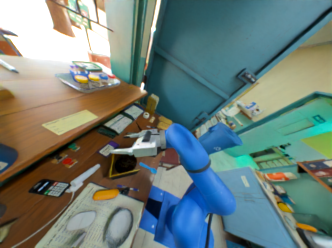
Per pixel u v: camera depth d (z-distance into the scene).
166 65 0.757
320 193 0.833
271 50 0.512
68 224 0.271
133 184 0.449
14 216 0.258
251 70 0.596
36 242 0.248
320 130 1.494
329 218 0.747
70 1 1.340
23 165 0.191
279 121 1.557
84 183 0.370
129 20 0.429
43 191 0.303
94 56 1.884
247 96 2.279
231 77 0.658
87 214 0.299
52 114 0.279
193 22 0.544
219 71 0.659
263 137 1.891
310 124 1.479
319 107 1.267
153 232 0.815
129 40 0.485
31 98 0.282
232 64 0.609
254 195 1.008
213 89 0.727
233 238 1.114
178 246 0.186
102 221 0.317
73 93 0.374
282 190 0.982
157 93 0.974
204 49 0.608
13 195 0.279
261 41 0.503
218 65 0.638
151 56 0.723
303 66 1.481
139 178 0.481
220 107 0.804
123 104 0.484
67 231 0.273
